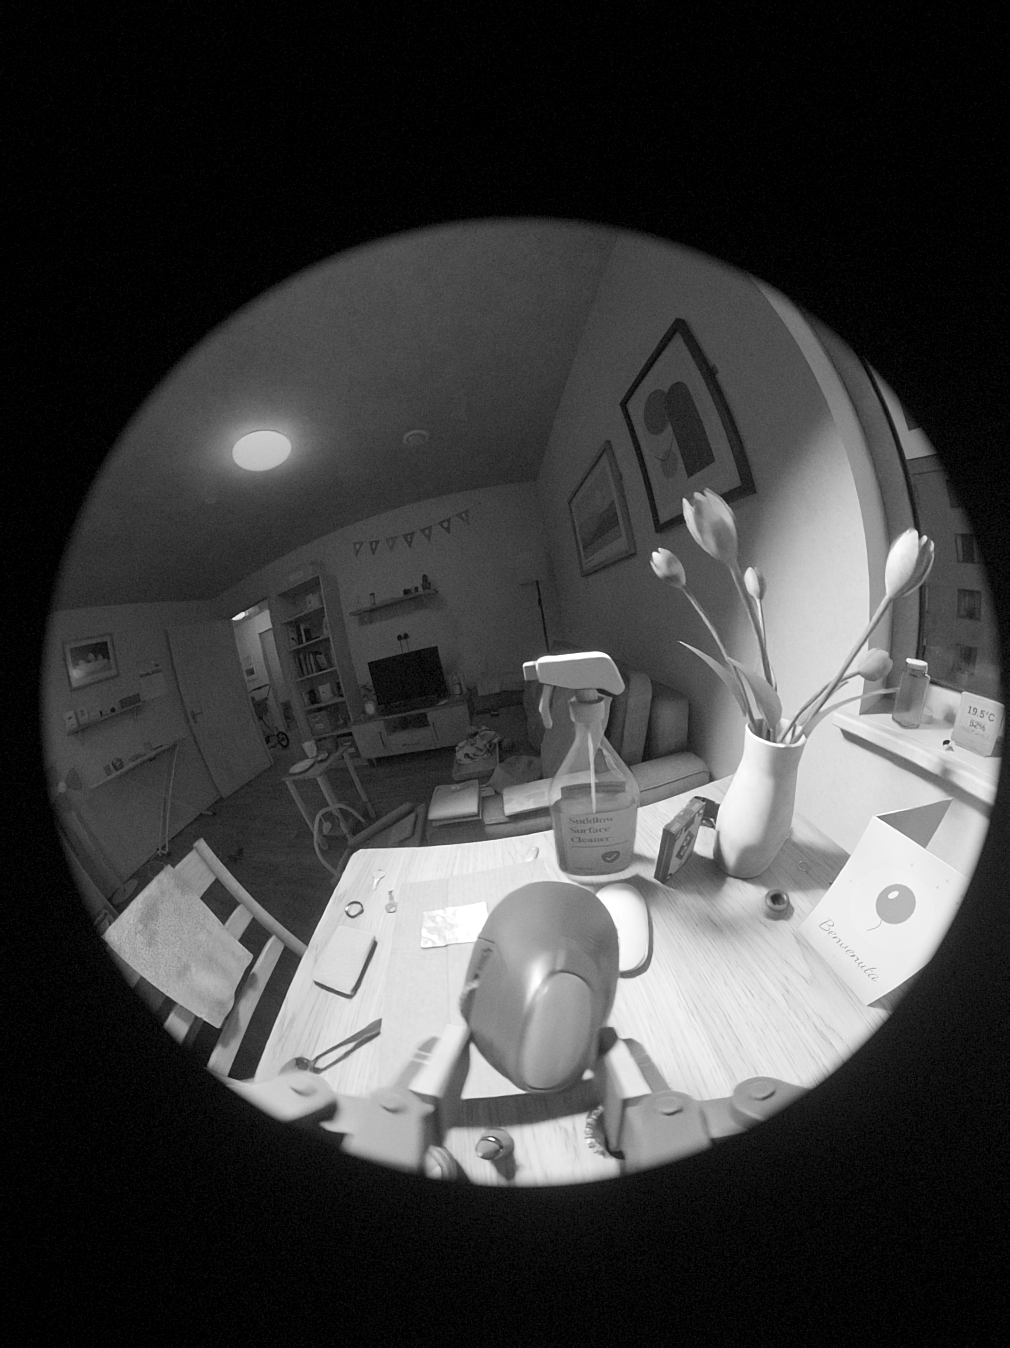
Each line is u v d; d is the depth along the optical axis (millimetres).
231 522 1084
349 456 1123
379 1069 75
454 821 649
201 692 1787
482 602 2465
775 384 153
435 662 2362
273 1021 310
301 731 2633
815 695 187
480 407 1021
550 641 2614
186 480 487
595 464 964
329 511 1693
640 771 733
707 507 108
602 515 1095
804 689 369
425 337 460
